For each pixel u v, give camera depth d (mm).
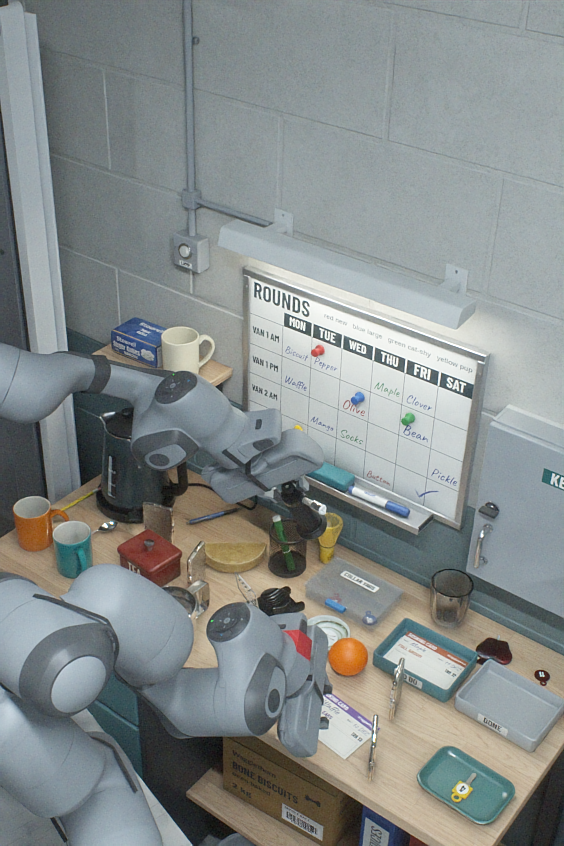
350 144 1931
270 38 1937
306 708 1658
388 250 1980
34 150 2173
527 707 2018
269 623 1554
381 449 2187
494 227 1828
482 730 1977
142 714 2274
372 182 1937
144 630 1288
